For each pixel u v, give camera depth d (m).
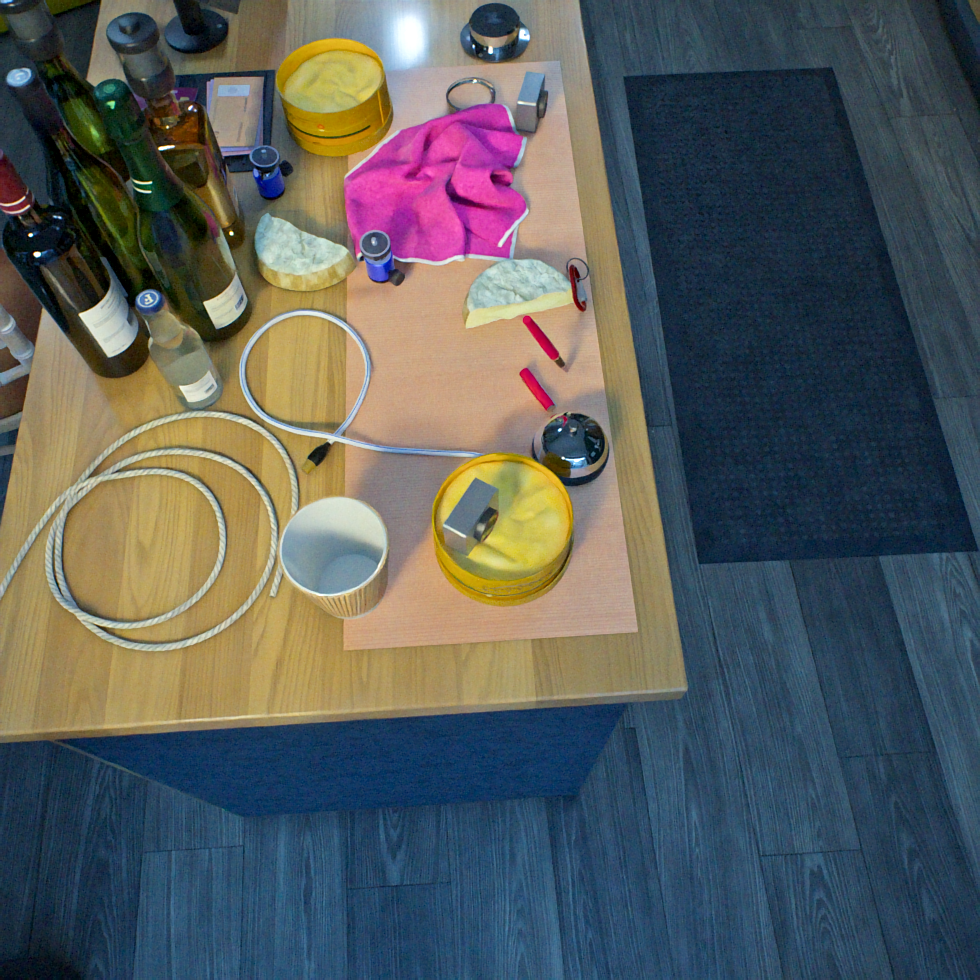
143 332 1.032
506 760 1.299
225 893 1.644
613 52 2.599
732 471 1.992
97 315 0.940
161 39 1.289
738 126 2.449
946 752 1.732
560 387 1.022
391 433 1.000
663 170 2.384
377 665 0.886
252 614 0.911
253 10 1.314
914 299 2.200
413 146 1.135
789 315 2.173
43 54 0.908
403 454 0.988
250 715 0.867
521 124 1.185
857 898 1.624
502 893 1.637
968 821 1.678
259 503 0.966
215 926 1.621
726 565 1.907
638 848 1.666
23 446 1.001
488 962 1.589
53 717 0.869
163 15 1.312
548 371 1.032
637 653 0.888
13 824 1.702
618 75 2.557
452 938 1.606
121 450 0.997
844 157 2.393
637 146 2.432
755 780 1.716
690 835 1.675
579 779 1.522
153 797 1.720
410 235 1.109
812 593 1.876
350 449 0.992
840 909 1.617
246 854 1.673
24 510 0.966
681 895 1.631
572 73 1.246
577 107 1.217
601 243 1.114
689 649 1.829
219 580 0.928
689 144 2.423
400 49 1.272
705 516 1.948
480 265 1.100
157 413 1.017
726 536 1.925
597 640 0.894
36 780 1.737
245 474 0.974
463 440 0.994
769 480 1.981
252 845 1.679
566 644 0.893
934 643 1.826
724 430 2.038
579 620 0.902
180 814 1.705
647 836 1.675
